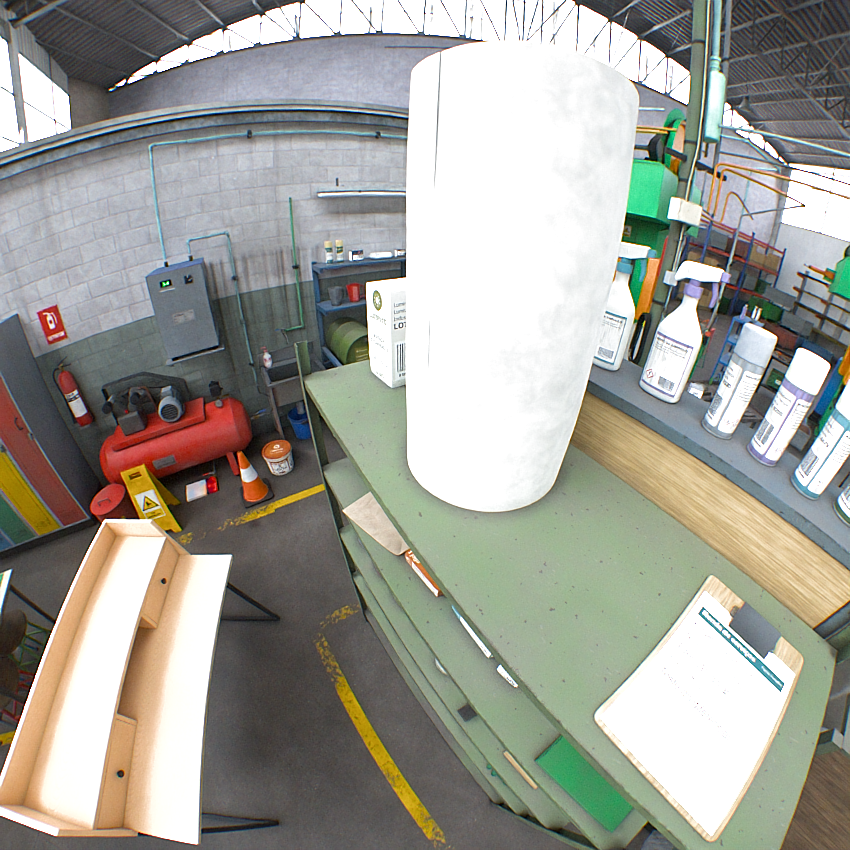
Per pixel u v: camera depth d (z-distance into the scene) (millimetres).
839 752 186
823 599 294
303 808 894
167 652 882
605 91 217
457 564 455
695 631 342
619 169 278
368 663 1592
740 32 3490
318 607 1847
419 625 678
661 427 523
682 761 207
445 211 320
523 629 374
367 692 1454
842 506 309
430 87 257
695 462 485
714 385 2549
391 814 930
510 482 502
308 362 887
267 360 2823
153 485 1968
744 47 3905
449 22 5814
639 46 5979
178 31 4057
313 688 1433
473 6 5490
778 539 368
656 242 3036
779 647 288
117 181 1417
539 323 357
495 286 339
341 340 2794
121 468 1998
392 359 807
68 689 535
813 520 317
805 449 3369
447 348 406
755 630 313
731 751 198
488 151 265
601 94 218
